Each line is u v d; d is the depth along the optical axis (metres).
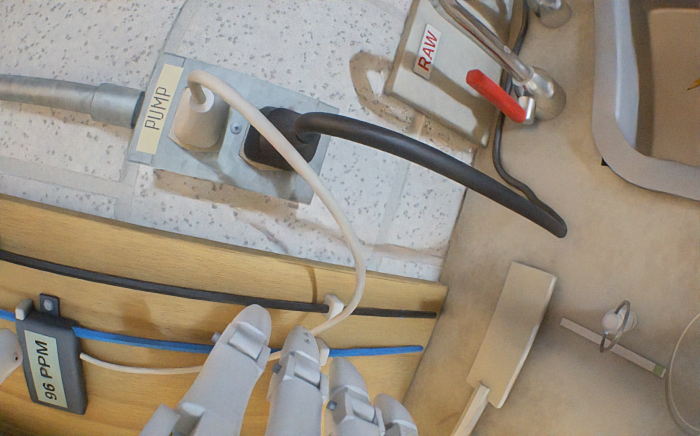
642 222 0.145
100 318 0.155
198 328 0.190
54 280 0.134
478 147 0.295
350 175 0.239
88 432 0.158
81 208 0.153
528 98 0.200
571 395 0.165
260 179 0.160
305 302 0.222
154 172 0.173
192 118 0.104
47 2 0.090
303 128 0.094
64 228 0.133
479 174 0.094
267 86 0.148
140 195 0.172
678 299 0.114
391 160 0.252
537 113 0.217
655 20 0.192
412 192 0.270
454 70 0.238
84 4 0.109
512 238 0.240
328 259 0.249
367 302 0.248
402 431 0.085
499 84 0.266
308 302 0.224
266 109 0.137
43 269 0.121
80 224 0.138
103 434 0.165
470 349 0.254
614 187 0.166
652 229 0.137
